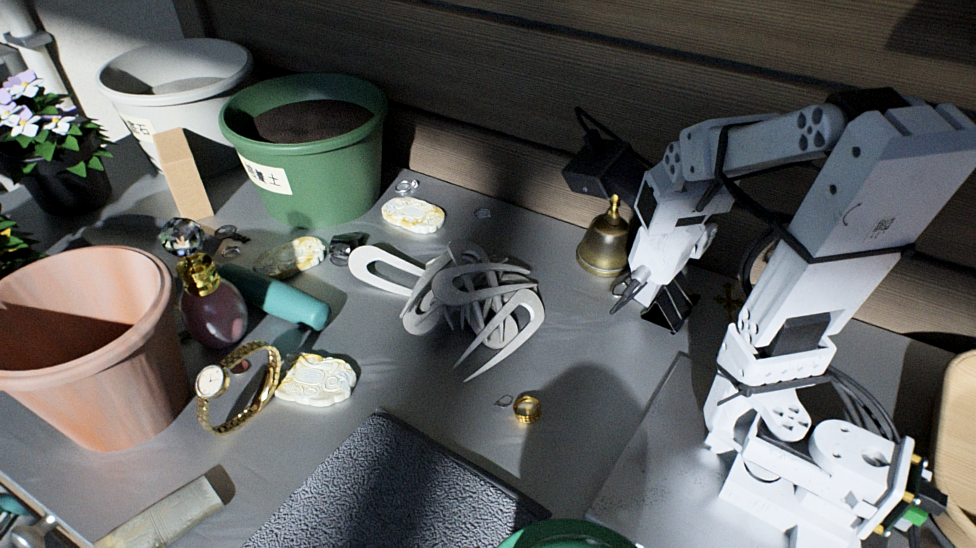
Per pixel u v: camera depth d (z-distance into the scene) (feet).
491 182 2.253
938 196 0.874
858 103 0.879
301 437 1.474
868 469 1.108
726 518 1.294
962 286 1.615
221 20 2.491
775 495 1.256
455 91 2.094
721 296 1.837
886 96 0.892
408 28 2.041
